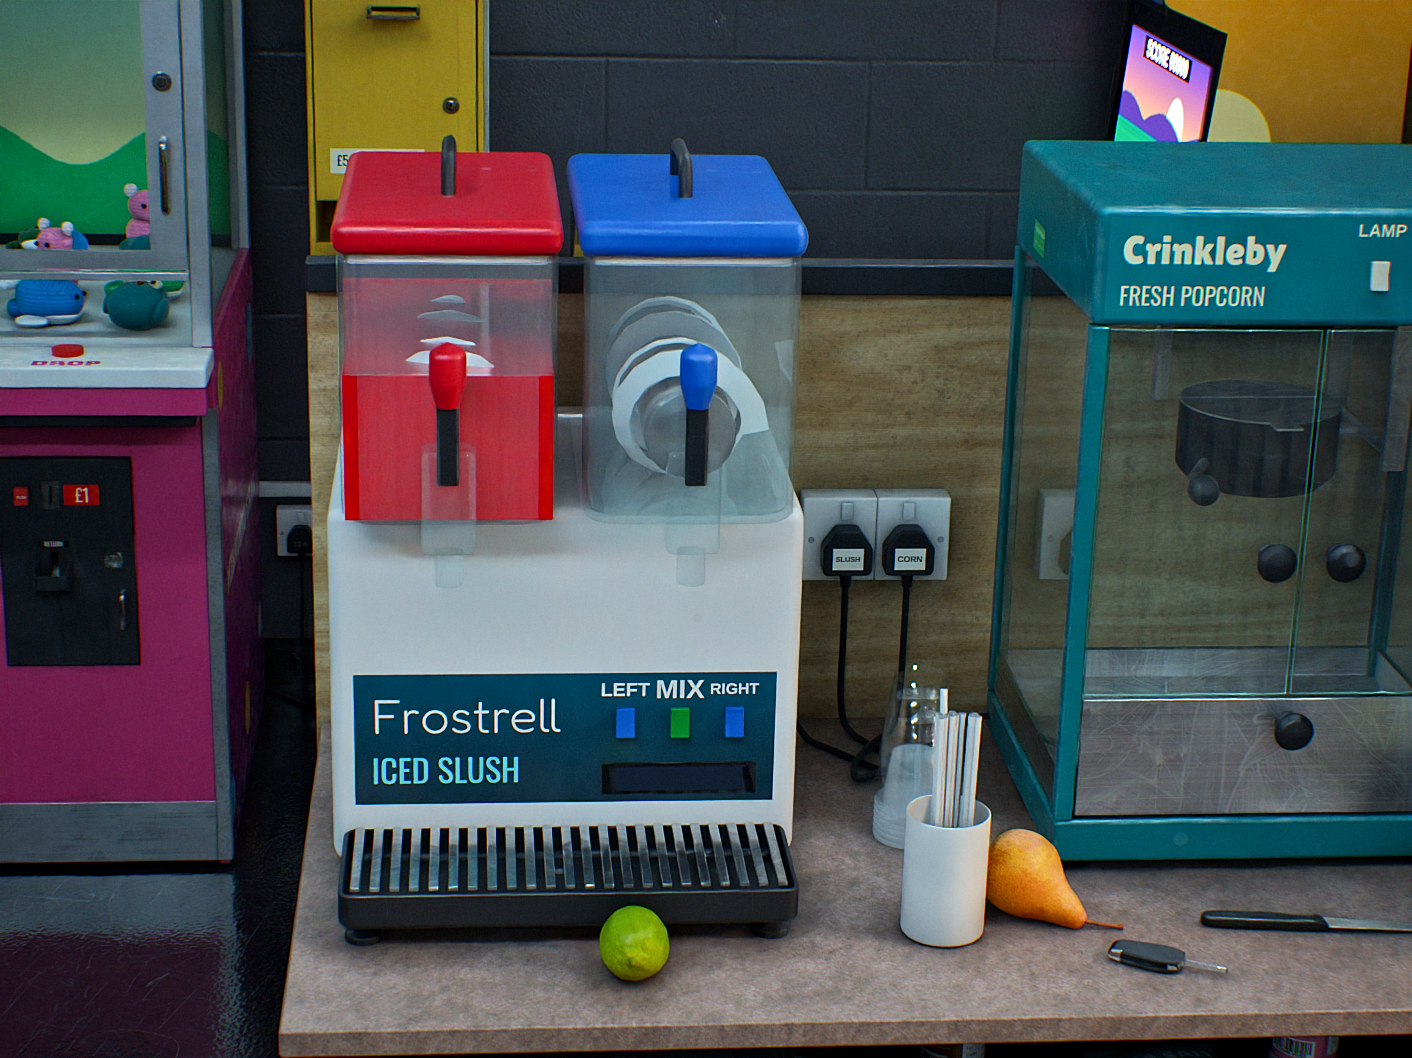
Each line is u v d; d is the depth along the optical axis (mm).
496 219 2061
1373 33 3820
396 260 2066
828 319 2513
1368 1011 2093
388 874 2221
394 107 4149
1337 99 3847
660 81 4421
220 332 3847
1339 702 2281
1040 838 2217
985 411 2556
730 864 2256
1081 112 4501
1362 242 2146
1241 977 2137
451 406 2027
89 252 3679
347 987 2082
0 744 3903
